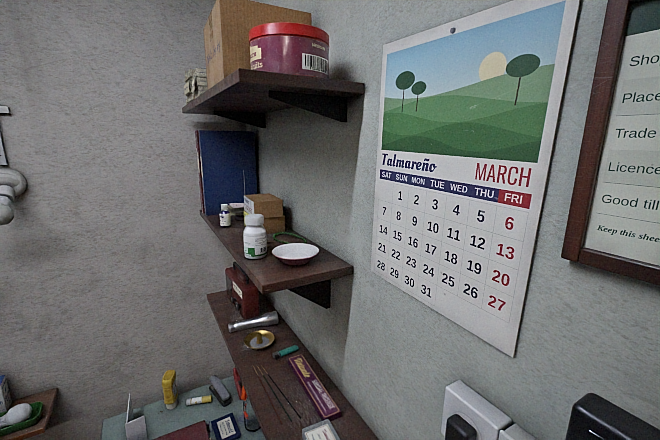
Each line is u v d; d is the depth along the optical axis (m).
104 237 1.176
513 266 0.396
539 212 0.363
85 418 1.266
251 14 0.670
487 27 0.393
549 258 0.364
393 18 0.536
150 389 1.369
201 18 1.188
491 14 0.387
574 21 0.317
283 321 1.154
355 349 0.755
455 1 0.433
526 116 0.365
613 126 0.295
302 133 0.880
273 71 0.565
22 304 1.097
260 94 0.649
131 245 1.224
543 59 0.344
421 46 0.485
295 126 0.915
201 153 1.122
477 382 0.466
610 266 0.302
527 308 0.391
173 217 1.277
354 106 0.658
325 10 0.715
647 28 0.269
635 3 0.274
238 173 1.197
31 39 0.979
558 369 0.368
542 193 0.359
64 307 1.158
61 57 1.020
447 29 0.443
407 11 0.508
